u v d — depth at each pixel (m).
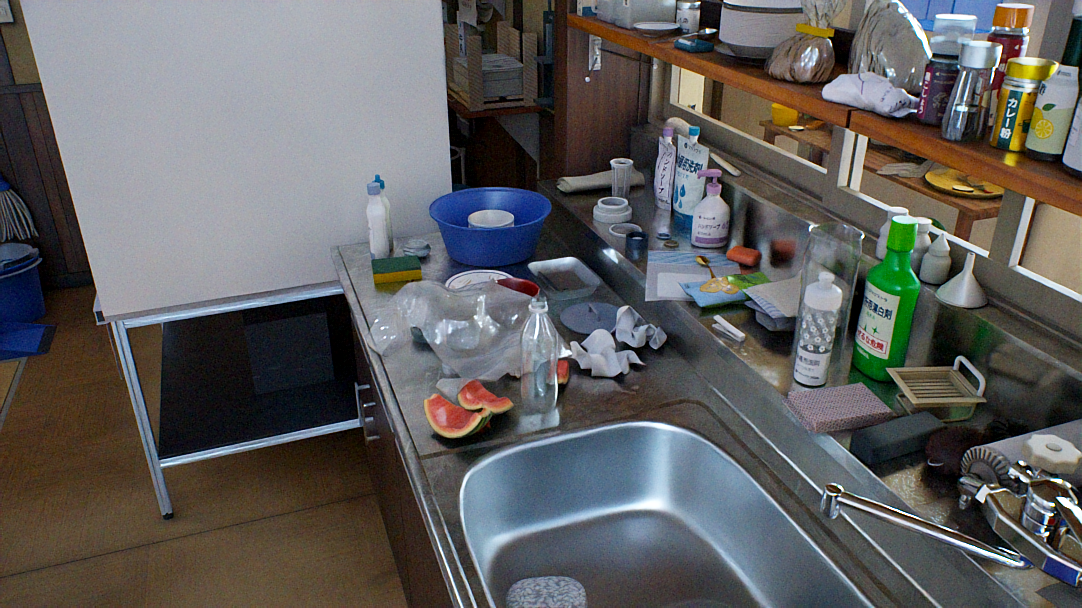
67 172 2.030
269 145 2.174
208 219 2.196
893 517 1.067
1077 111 0.952
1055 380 1.216
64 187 3.846
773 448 1.428
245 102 2.110
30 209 3.831
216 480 2.703
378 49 2.172
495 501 1.461
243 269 2.285
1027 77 1.015
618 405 1.552
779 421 1.403
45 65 1.921
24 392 3.186
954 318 1.378
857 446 1.219
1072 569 0.917
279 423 2.591
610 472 1.541
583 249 2.129
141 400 2.351
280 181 2.222
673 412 1.537
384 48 2.177
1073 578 0.919
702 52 1.695
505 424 1.500
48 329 3.630
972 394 1.288
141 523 2.522
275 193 2.231
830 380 1.414
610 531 1.523
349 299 1.959
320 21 2.094
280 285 2.341
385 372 1.663
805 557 1.253
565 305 1.923
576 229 2.153
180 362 2.930
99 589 2.285
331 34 2.116
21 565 2.368
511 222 2.177
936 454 1.178
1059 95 0.977
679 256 1.889
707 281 1.710
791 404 1.332
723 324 1.562
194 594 2.267
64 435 2.933
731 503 1.431
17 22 3.520
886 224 1.515
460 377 1.645
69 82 1.953
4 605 2.236
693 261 1.864
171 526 2.510
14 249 3.718
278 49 2.086
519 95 3.126
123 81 1.992
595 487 1.540
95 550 2.420
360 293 1.988
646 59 2.354
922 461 1.214
